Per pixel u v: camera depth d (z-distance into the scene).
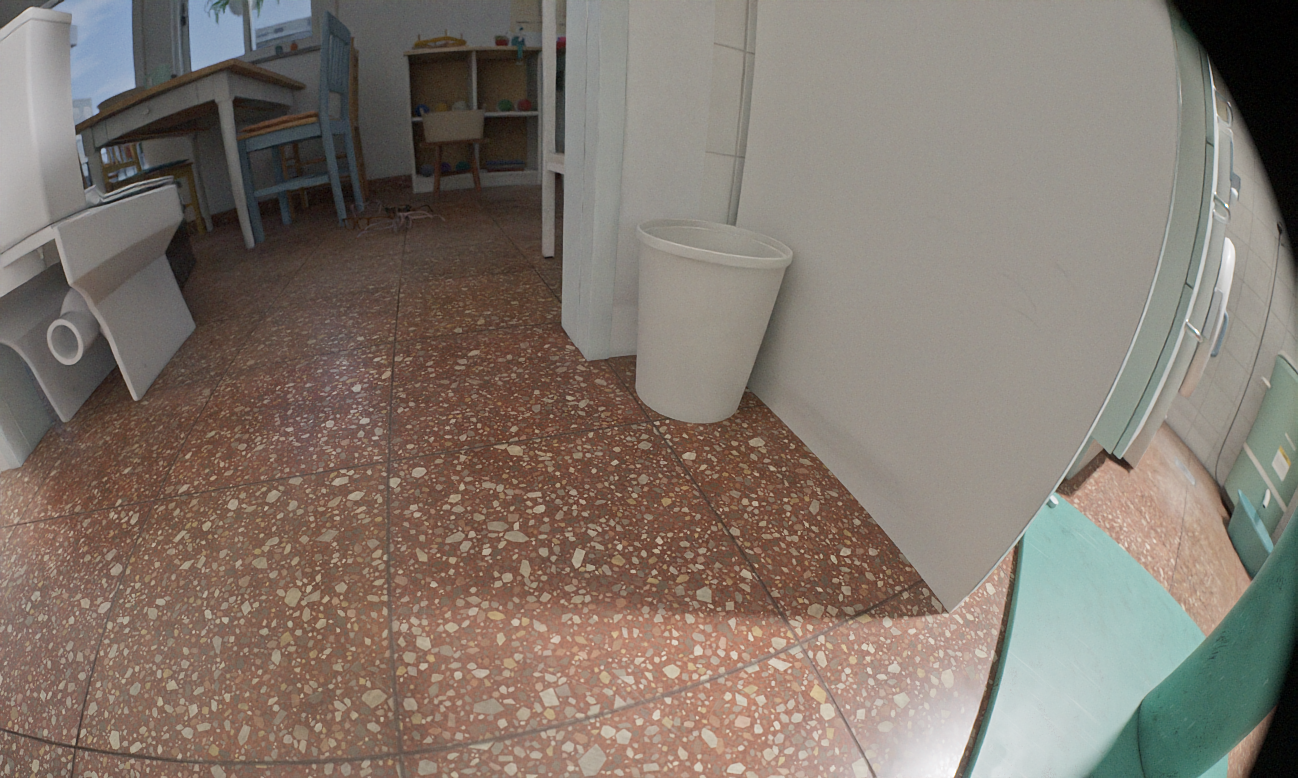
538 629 0.331
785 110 0.392
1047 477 0.211
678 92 0.438
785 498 0.436
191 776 0.212
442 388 0.595
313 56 1.760
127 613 0.305
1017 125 0.158
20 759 0.158
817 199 0.398
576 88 0.473
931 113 0.228
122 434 0.524
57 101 0.245
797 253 0.453
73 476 0.446
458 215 1.577
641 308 0.507
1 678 0.206
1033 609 0.280
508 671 0.304
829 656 0.299
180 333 0.760
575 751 0.259
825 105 0.336
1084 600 0.268
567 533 0.405
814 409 0.481
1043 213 0.169
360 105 2.039
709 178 0.519
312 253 1.248
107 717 0.225
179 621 0.309
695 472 0.468
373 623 0.330
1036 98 0.129
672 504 0.433
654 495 0.442
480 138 1.815
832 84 0.315
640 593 0.355
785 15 0.322
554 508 0.429
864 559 0.370
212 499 0.427
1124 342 0.131
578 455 0.489
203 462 0.475
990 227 0.220
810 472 0.467
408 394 0.584
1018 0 0.088
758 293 0.422
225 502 0.425
